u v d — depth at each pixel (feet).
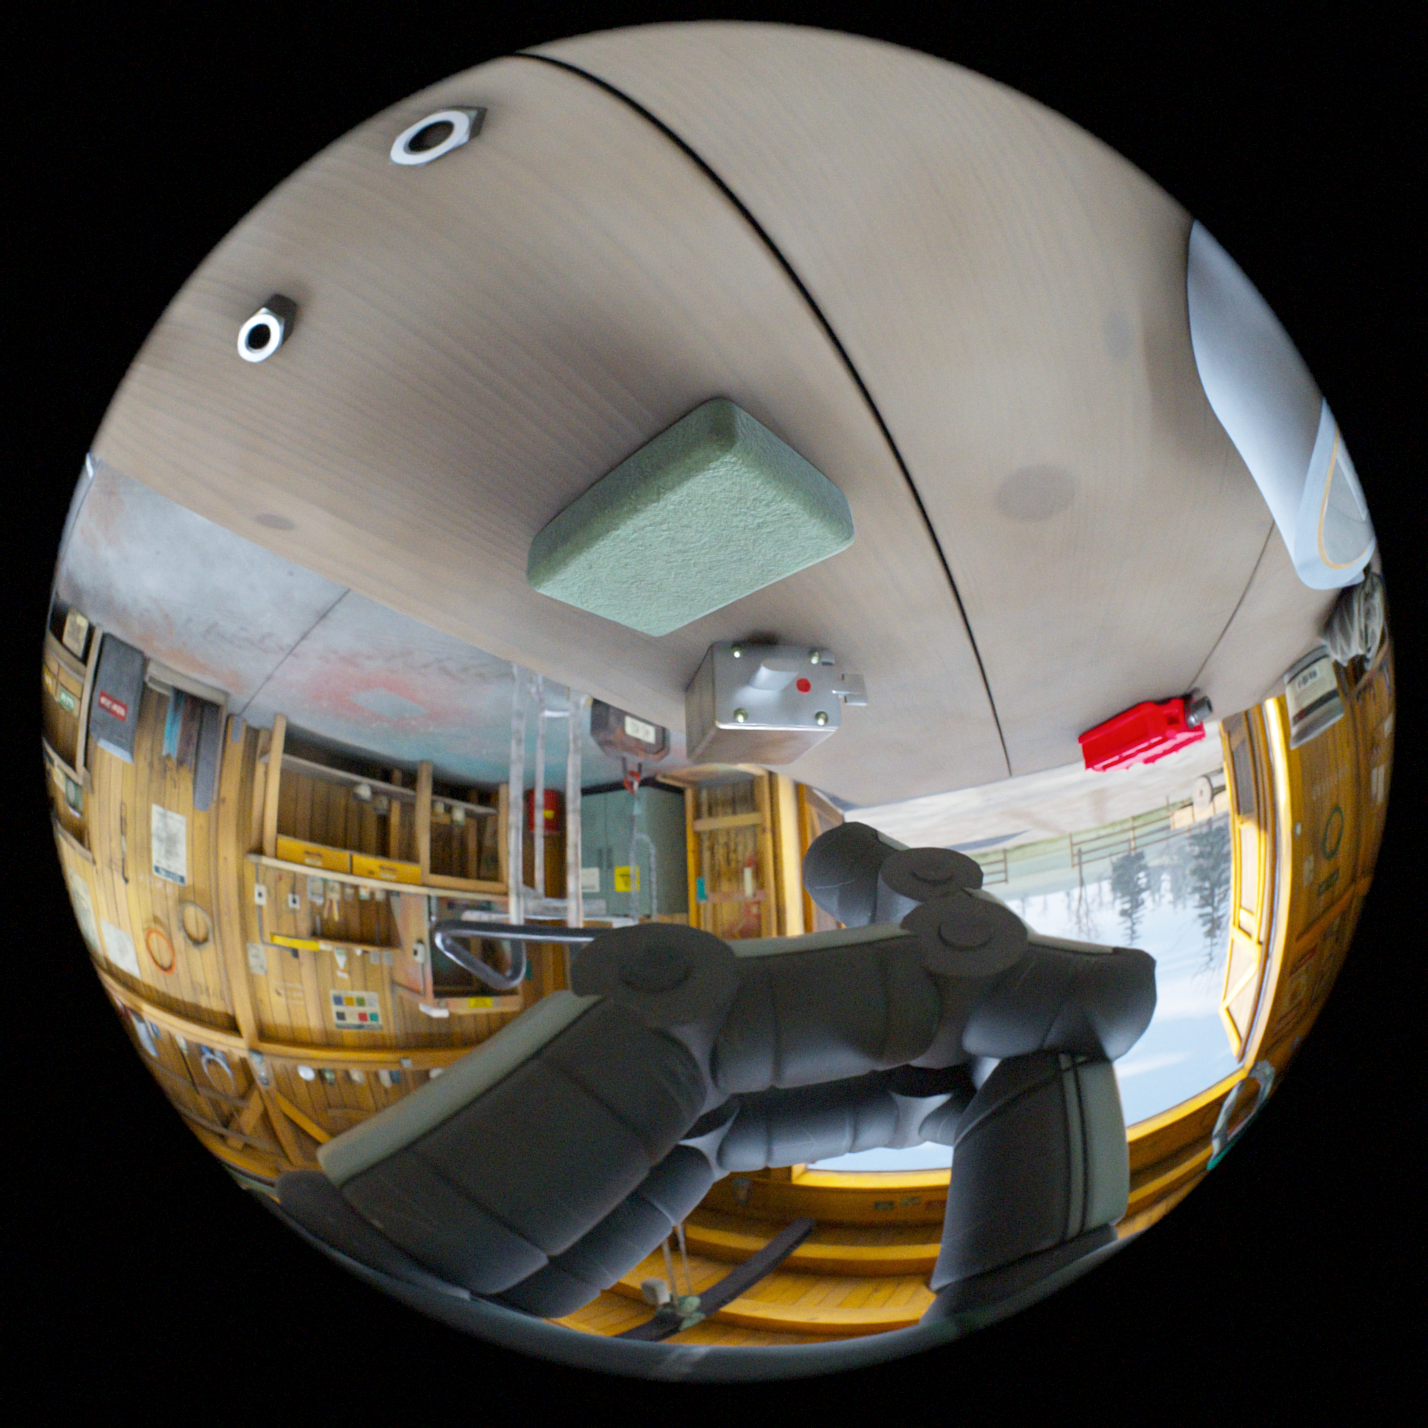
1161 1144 4.505
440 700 7.978
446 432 0.319
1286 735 6.239
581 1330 2.797
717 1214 9.893
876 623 0.622
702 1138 0.171
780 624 0.618
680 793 13.719
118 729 4.097
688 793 13.327
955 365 0.284
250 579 4.291
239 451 0.258
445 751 10.546
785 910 11.624
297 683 6.954
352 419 0.281
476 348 0.258
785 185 0.170
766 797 12.332
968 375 0.290
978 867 0.288
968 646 0.684
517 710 3.621
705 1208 10.301
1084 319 0.216
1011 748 1.212
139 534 2.685
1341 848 4.073
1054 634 0.650
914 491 0.450
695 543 0.386
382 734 9.423
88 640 3.627
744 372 0.302
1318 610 0.479
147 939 4.205
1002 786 17.340
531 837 15.310
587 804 13.231
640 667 0.708
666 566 0.411
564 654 0.661
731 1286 5.037
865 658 0.710
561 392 0.305
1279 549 0.372
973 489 0.401
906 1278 4.936
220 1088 4.101
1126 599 0.553
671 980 0.168
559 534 0.399
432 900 10.389
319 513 0.362
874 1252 6.088
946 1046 0.170
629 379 0.302
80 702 2.904
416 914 10.288
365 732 9.284
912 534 0.464
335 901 9.285
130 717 4.466
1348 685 4.817
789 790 12.962
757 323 0.265
